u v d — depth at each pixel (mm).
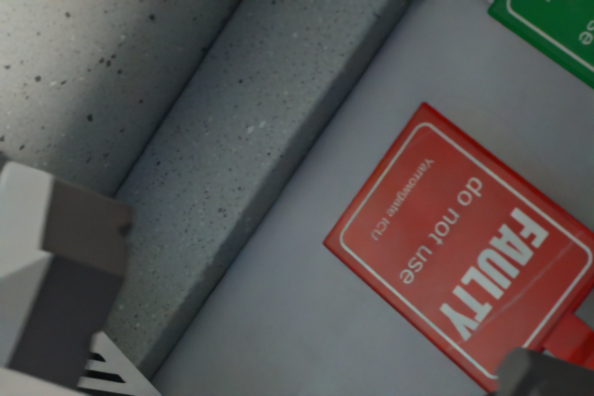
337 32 677
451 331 581
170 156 728
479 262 577
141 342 727
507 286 569
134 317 731
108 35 678
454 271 583
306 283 692
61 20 655
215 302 722
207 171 713
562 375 171
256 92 701
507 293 569
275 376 697
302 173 700
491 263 574
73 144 709
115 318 738
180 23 700
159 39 698
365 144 681
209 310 724
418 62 668
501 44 644
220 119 712
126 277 153
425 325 589
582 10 563
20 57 655
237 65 709
